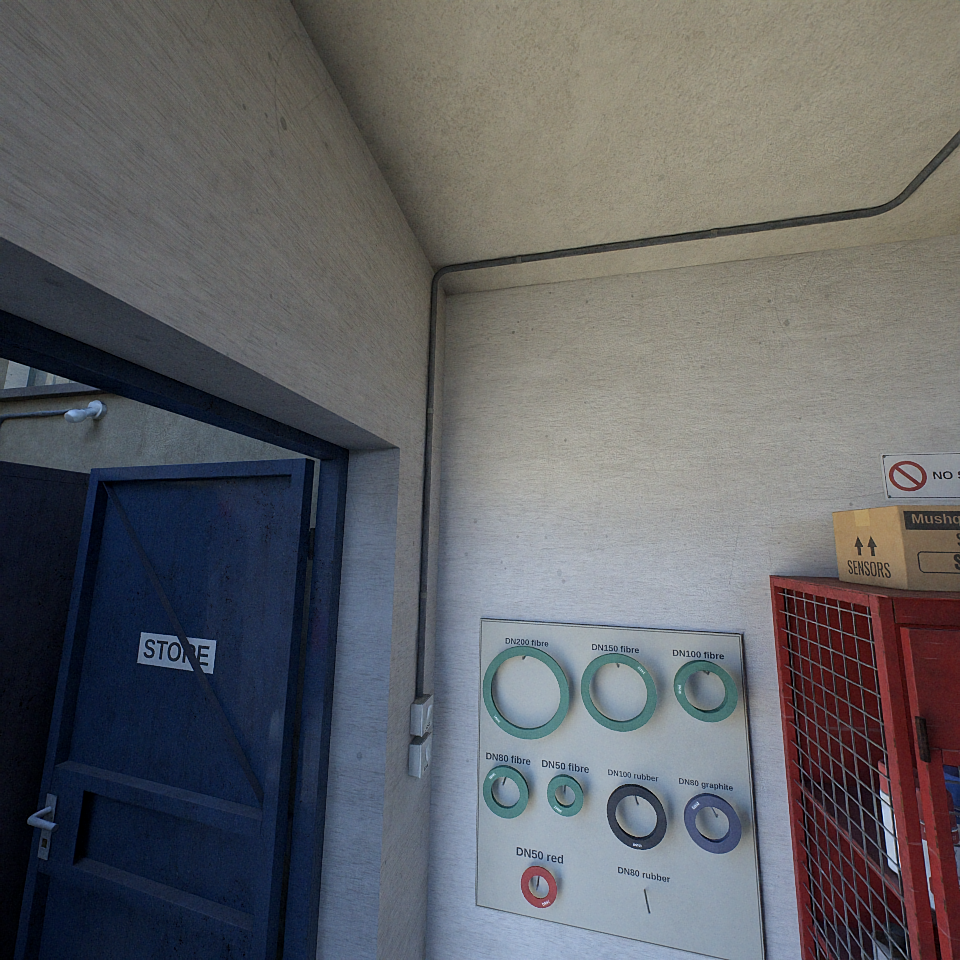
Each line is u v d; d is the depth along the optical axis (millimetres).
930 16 760
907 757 759
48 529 1413
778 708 1208
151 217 499
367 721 1096
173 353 598
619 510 1387
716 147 1018
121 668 1291
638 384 1435
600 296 1512
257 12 674
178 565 1286
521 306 1576
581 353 1496
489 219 1259
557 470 1453
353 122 967
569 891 1242
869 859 876
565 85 886
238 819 1058
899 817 757
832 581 1073
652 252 1390
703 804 1164
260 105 677
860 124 957
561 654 1345
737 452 1333
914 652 760
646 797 1197
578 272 1499
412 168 1090
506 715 1355
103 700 1293
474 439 1538
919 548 887
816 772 1157
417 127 981
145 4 496
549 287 1562
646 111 936
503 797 1320
